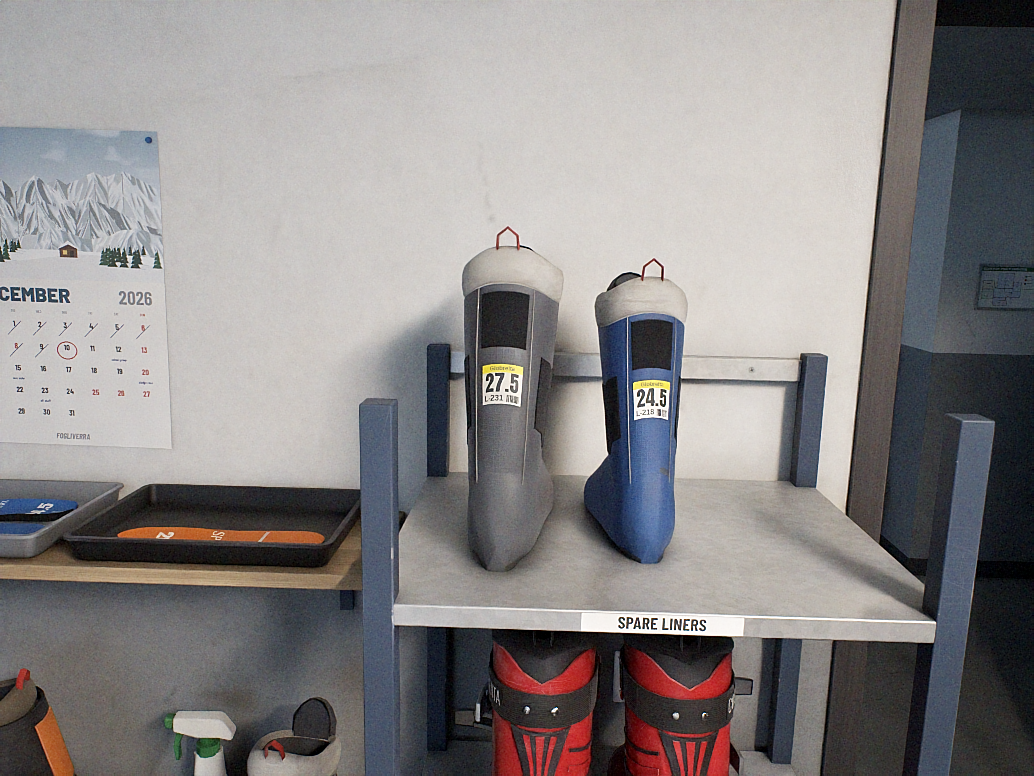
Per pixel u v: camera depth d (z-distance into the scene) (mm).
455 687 1244
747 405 1152
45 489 1185
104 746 1281
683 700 853
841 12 1054
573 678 869
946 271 4071
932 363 4157
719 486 1117
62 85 1099
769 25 1059
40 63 1094
